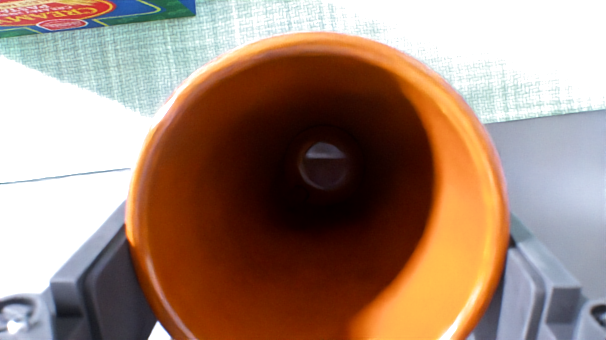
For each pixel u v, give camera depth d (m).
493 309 0.096
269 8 0.230
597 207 0.229
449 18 0.225
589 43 0.221
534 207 0.231
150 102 0.238
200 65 0.235
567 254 0.232
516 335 0.085
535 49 0.223
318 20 0.229
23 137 0.245
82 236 0.249
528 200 0.231
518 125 0.229
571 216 0.231
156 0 0.202
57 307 0.079
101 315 0.082
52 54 0.240
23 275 0.253
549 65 0.223
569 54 0.222
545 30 0.222
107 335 0.085
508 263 0.089
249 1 0.230
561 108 0.225
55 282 0.077
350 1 0.227
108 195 0.246
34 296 0.077
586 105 0.224
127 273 0.094
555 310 0.078
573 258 0.232
